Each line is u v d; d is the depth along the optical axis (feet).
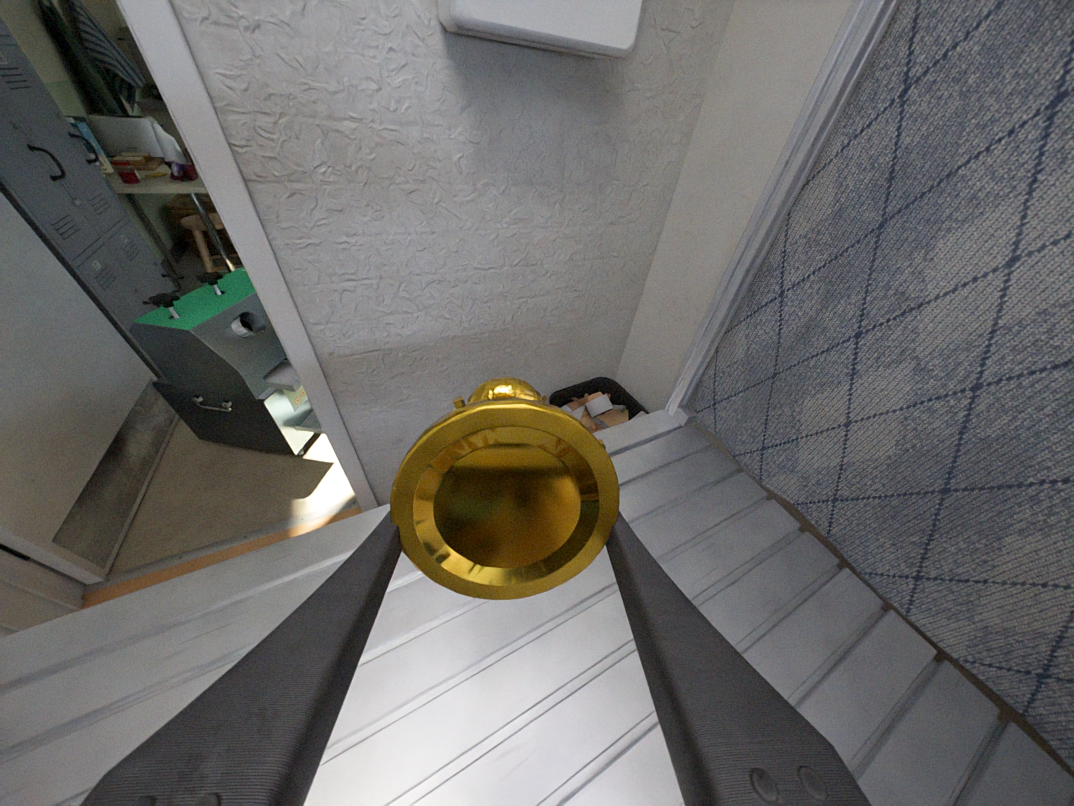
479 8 1.442
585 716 1.119
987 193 1.016
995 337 1.091
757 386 1.823
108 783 0.188
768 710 0.248
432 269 2.420
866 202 1.278
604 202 2.672
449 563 0.412
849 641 1.394
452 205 2.215
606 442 2.016
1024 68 0.920
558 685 1.171
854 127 1.244
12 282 3.171
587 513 0.414
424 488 0.380
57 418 3.320
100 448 3.700
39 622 2.954
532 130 2.144
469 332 2.889
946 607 1.326
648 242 3.116
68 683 1.060
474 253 2.479
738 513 1.790
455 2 1.422
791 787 0.211
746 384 1.878
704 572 1.505
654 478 1.856
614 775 1.028
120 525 3.742
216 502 4.180
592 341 3.636
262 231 1.840
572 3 1.561
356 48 1.611
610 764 1.045
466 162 2.098
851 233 1.337
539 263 2.763
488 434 0.369
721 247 2.628
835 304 1.417
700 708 0.246
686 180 2.767
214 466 4.534
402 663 1.174
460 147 2.036
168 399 4.014
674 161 2.711
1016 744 1.173
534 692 1.151
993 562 1.184
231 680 0.236
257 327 3.811
